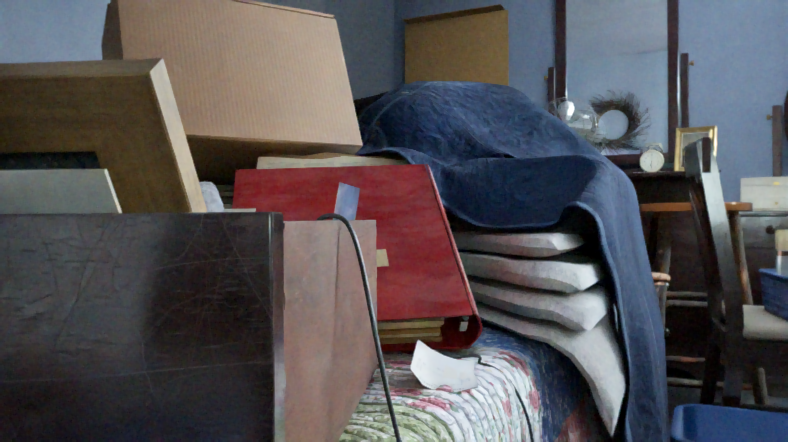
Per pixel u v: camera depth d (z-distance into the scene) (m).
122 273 0.281
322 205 0.829
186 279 0.279
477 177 1.038
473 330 0.726
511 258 0.920
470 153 1.198
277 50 1.068
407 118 1.179
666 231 2.121
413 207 0.836
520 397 0.646
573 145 1.324
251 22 1.063
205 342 0.278
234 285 0.277
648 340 0.973
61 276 0.284
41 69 0.297
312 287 0.352
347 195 0.524
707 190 1.542
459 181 1.030
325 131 1.054
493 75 3.473
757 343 1.503
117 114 0.299
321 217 0.436
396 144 1.165
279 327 0.285
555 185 1.008
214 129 0.952
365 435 0.439
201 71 0.979
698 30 3.097
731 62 3.038
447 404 0.527
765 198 2.670
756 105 2.994
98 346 0.283
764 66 2.980
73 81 0.291
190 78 0.965
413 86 1.310
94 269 0.283
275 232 0.280
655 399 0.954
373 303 0.608
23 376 0.286
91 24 1.909
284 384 0.292
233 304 0.277
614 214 0.975
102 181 0.294
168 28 0.979
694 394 2.604
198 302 0.278
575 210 1.209
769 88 2.972
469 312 0.693
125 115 0.299
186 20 1.000
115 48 0.970
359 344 0.519
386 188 0.867
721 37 3.055
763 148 2.983
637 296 0.984
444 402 0.529
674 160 2.958
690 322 2.752
